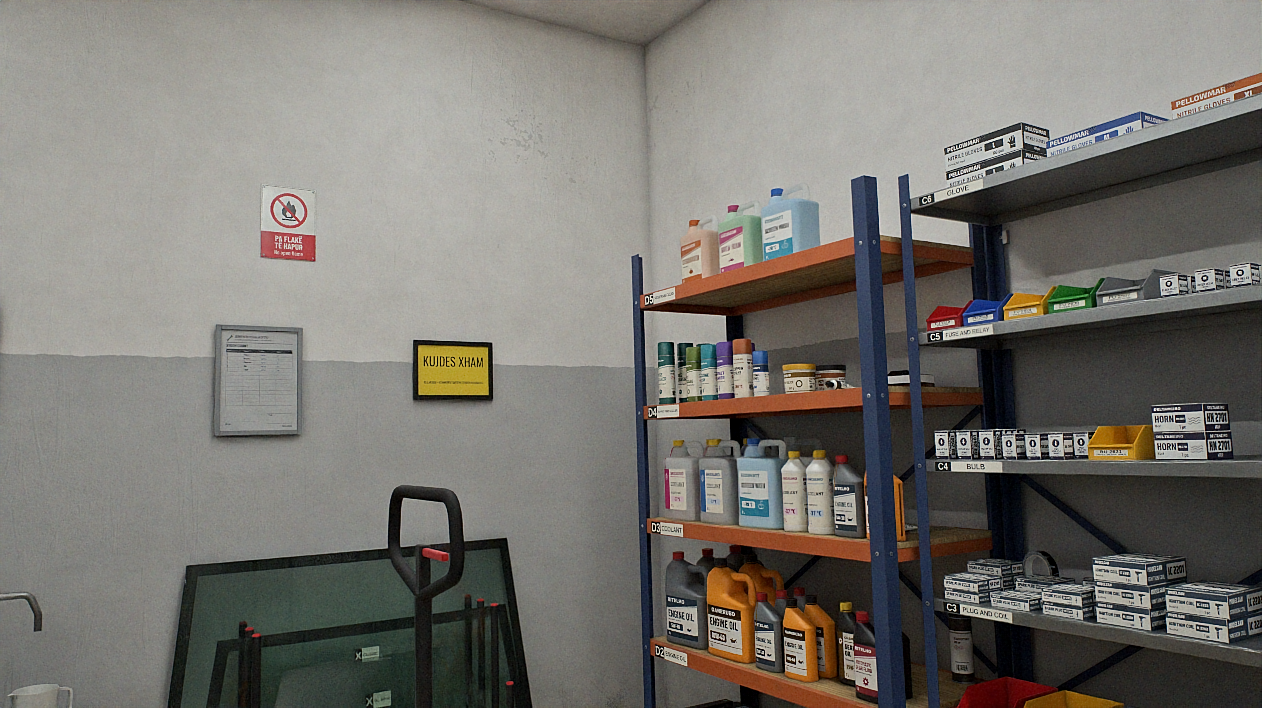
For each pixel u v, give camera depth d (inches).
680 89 163.32
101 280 121.95
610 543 159.47
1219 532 85.60
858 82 126.44
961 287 110.98
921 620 114.70
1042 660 100.54
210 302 128.86
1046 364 101.12
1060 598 82.37
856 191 98.83
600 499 159.26
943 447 93.69
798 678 107.34
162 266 126.04
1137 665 91.72
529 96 159.55
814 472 106.02
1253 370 83.54
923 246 102.21
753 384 123.04
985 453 89.48
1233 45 85.74
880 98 122.93
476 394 148.21
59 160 120.72
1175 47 90.24
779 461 113.91
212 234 129.87
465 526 145.67
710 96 155.60
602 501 159.43
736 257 124.77
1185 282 74.99
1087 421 96.90
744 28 148.24
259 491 129.87
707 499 123.77
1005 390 104.70
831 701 100.07
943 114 113.99
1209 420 72.93
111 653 118.43
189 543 124.48
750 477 116.08
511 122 157.16
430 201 147.88
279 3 138.07
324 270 137.76
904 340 118.27
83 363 119.92
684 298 126.99
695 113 159.19
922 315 115.90
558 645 152.28
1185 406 73.70
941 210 101.49
